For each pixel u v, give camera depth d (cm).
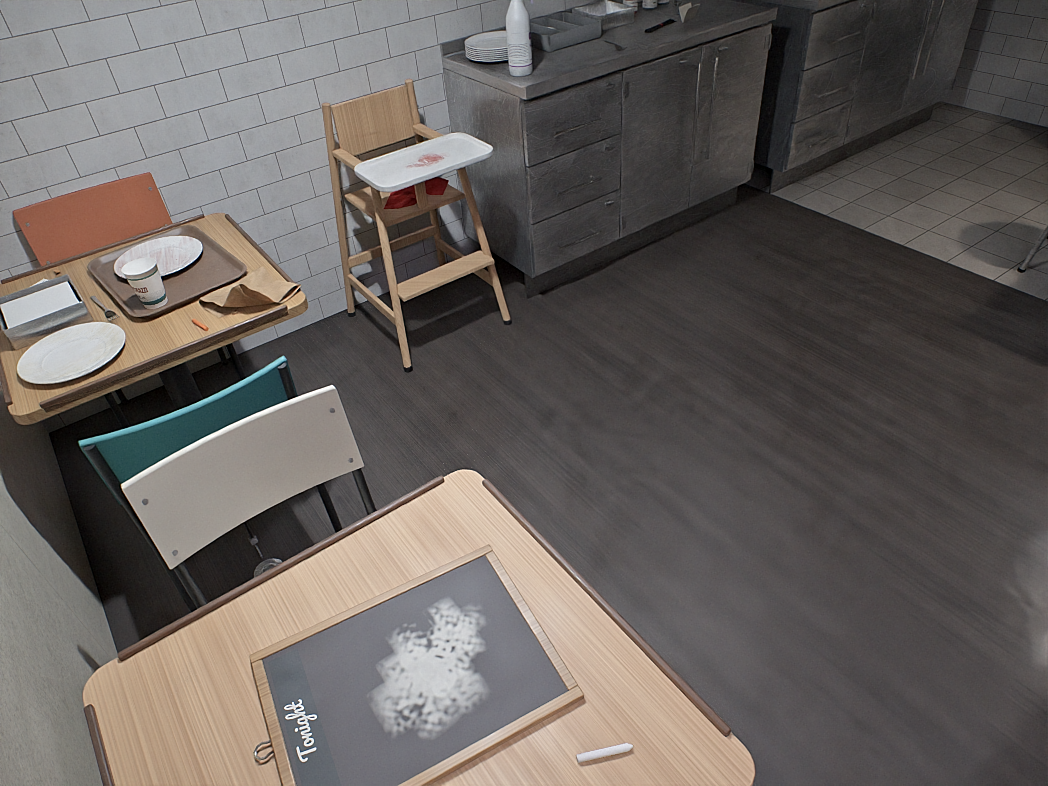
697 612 192.4
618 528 215.6
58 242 236.3
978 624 183.8
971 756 160.3
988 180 364.4
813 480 224.0
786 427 242.4
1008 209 341.0
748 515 215.6
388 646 108.1
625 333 289.3
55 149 226.9
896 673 175.8
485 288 322.8
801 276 310.9
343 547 124.1
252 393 153.5
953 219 337.8
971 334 272.3
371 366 285.4
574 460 238.2
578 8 305.7
